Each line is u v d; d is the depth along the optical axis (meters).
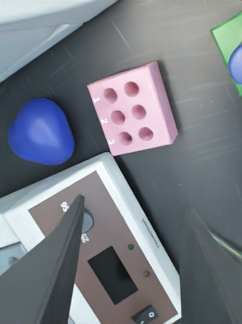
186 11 0.275
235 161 0.311
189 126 0.313
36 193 0.324
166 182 0.345
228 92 0.289
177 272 0.387
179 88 0.302
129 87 0.298
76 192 0.320
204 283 0.106
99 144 0.354
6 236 0.330
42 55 0.335
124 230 0.334
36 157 0.334
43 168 0.393
